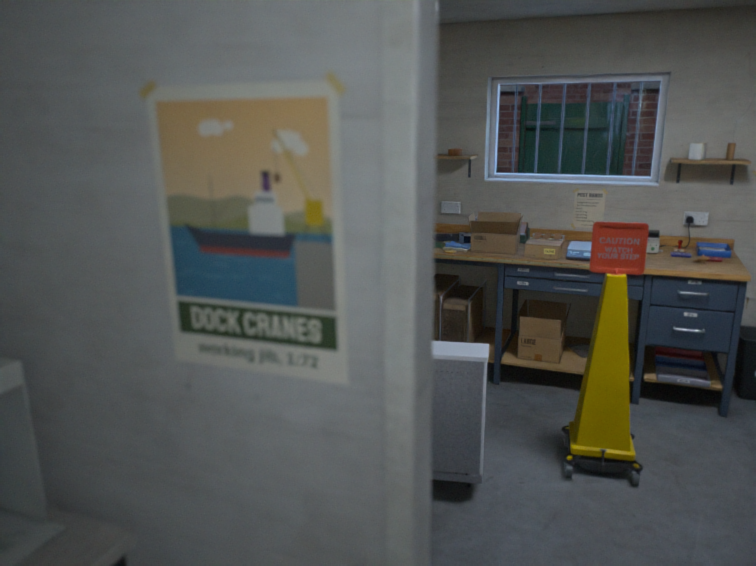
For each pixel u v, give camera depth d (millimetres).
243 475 1432
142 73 1255
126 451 1548
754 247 4239
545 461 3419
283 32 1128
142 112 1279
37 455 1672
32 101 1373
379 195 1142
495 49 4502
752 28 3937
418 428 1258
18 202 1464
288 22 1120
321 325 1255
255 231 1254
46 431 1635
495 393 4238
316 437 1331
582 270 3971
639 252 3077
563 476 3279
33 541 1491
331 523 1376
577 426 3326
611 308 3120
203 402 1419
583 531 2854
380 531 1334
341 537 1376
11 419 1506
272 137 1188
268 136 1190
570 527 2882
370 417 1270
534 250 4089
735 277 3645
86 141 1348
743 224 4227
